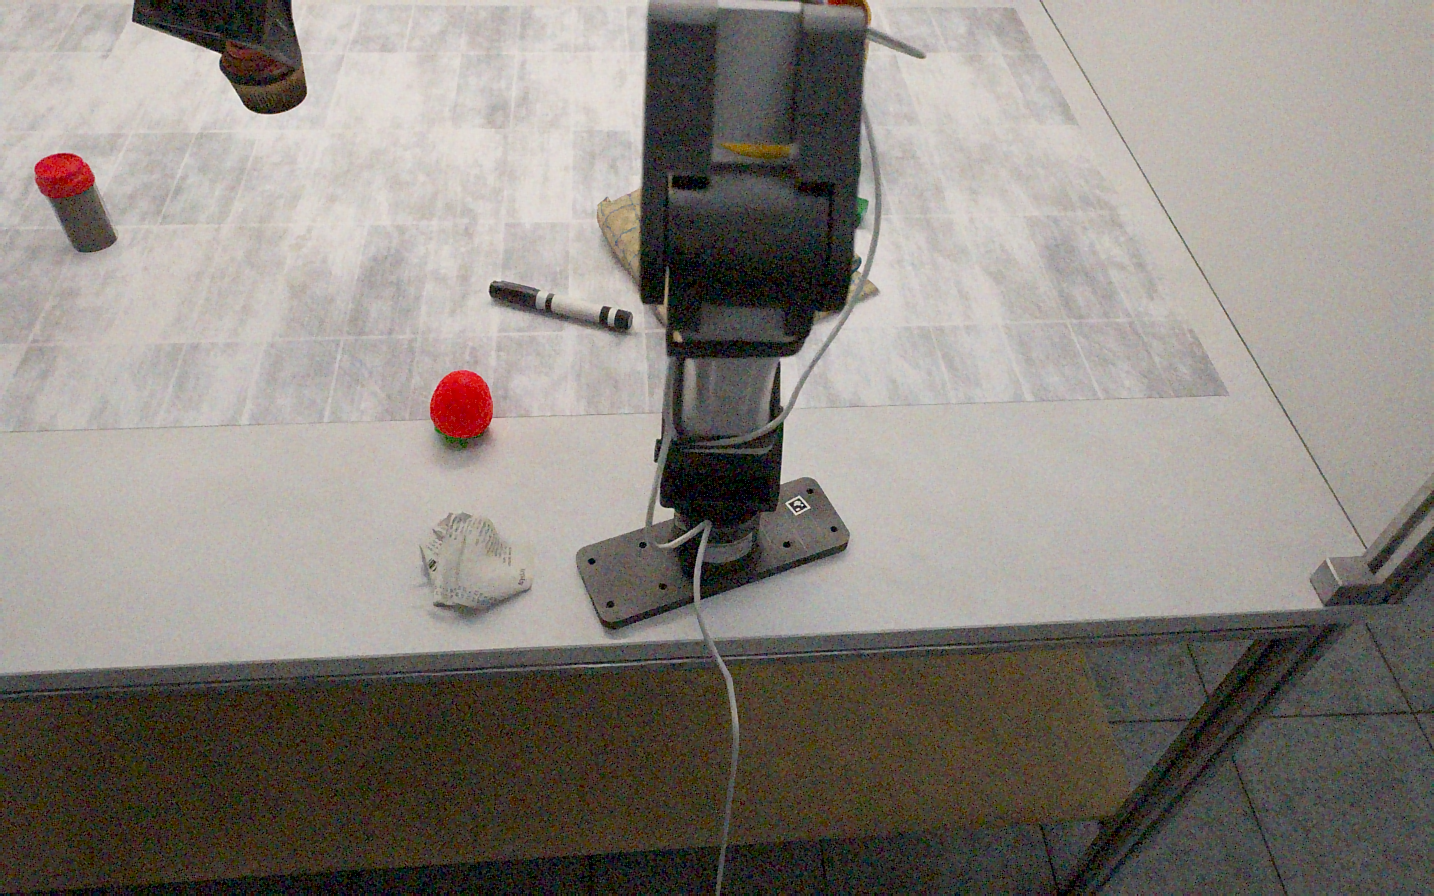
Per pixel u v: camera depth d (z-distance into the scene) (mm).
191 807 1142
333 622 739
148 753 1180
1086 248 1057
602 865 1350
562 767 1191
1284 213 911
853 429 882
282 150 1106
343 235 1018
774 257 439
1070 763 1221
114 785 1154
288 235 1015
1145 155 1145
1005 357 947
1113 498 846
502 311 958
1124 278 1029
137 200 1040
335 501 809
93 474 816
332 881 1322
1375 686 1573
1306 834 1418
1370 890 1373
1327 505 851
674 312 470
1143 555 810
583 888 1330
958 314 983
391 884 1323
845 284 445
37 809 1133
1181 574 799
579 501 820
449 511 808
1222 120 998
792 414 891
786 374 921
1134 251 1058
